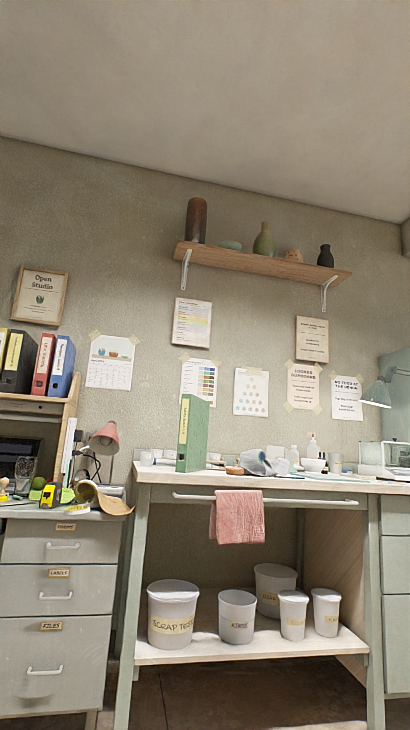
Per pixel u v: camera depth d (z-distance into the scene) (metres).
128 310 2.067
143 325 2.069
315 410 2.200
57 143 2.131
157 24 1.487
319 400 2.222
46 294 1.961
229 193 2.374
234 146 2.064
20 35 1.564
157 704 1.403
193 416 1.401
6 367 1.598
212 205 2.327
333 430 2.203
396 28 1.443
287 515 2.037
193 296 2.173
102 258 2.094
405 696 1.361
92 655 1.197
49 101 1.865
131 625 1.204
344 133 1.931
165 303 2.125
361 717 1.410
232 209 2.355
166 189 2.276
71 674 1.174
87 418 1.903
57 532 1.246
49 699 1.149
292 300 2.319
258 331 2.223
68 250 2.059
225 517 1.245
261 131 1.954
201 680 1.564
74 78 1.736
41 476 1.801
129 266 2.121
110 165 2.223
